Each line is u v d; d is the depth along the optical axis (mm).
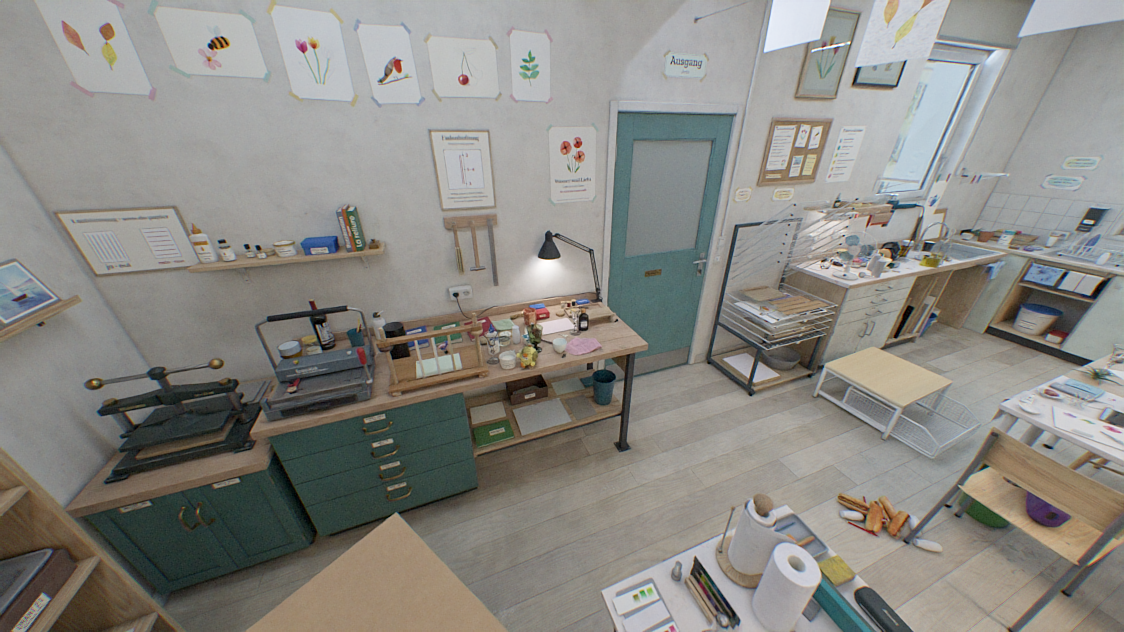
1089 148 3437
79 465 1424
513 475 2285
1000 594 1712
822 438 2572
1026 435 2138
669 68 2148
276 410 1489
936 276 3411
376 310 2122
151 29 1374
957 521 2030
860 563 1829
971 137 3503
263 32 1482
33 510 997
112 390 1613
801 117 2659
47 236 1461
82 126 1414
